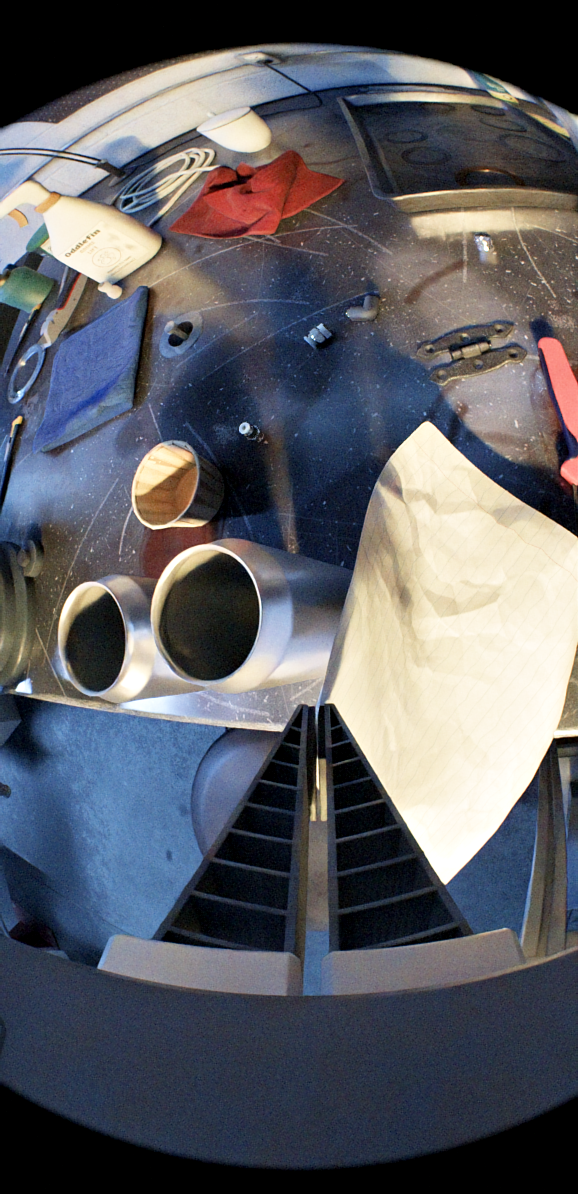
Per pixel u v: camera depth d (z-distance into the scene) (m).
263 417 0.389
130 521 0.452
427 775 0.250
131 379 0.451
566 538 0.256
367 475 0.347
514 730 0.258
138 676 0.228
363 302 0.351
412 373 0.332
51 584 0.510
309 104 0.401
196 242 0.450
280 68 0.270
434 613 0.269
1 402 0.628
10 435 0.579
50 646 0.507
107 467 0.474
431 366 0.326
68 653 0.246
